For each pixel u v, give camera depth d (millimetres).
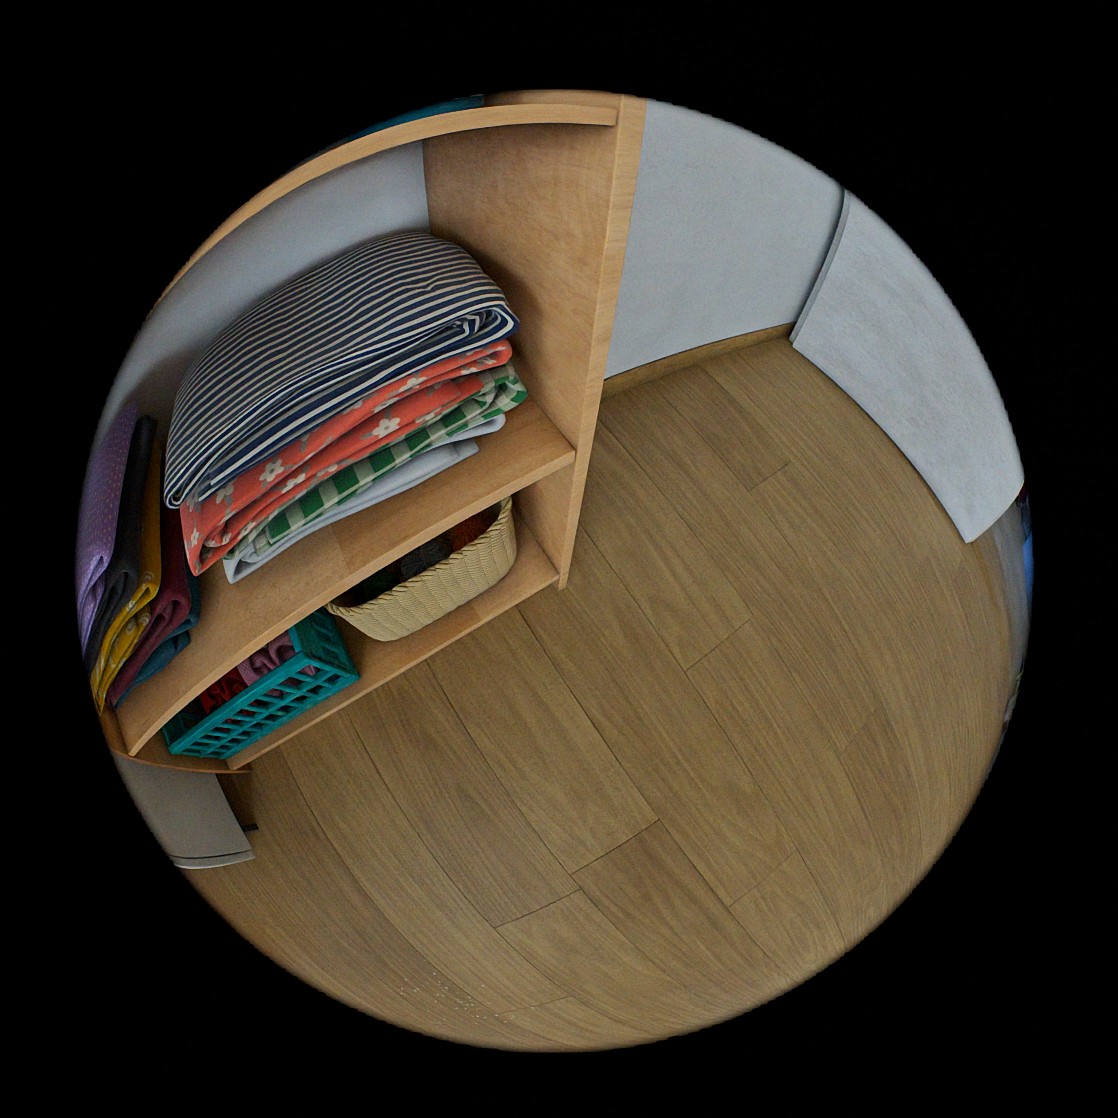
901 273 497
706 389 1009
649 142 329
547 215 209
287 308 267
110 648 194
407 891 581
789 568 837
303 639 479
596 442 925
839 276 744
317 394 245
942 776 629
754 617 798
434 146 217
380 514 369
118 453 176
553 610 789
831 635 786
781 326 1071
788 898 568
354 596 624
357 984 427
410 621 612
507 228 256
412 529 365
